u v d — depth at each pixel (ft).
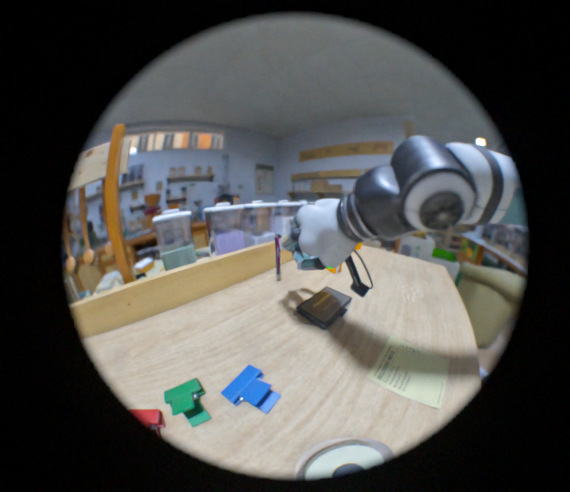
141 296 0.563
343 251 0.549
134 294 0.518
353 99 4.076
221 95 3.499
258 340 0.675
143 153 3.496
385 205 0.313
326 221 0.519
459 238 8.809
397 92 2.522
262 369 0.502
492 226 4.715
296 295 1.102
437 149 0.169
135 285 0.528
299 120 6.851
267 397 0.354
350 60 1.675
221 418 0.218
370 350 0.574
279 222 1.930
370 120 5.274
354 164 6.905
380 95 3.172
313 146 8.247
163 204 5.422
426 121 3.427
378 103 3.805
